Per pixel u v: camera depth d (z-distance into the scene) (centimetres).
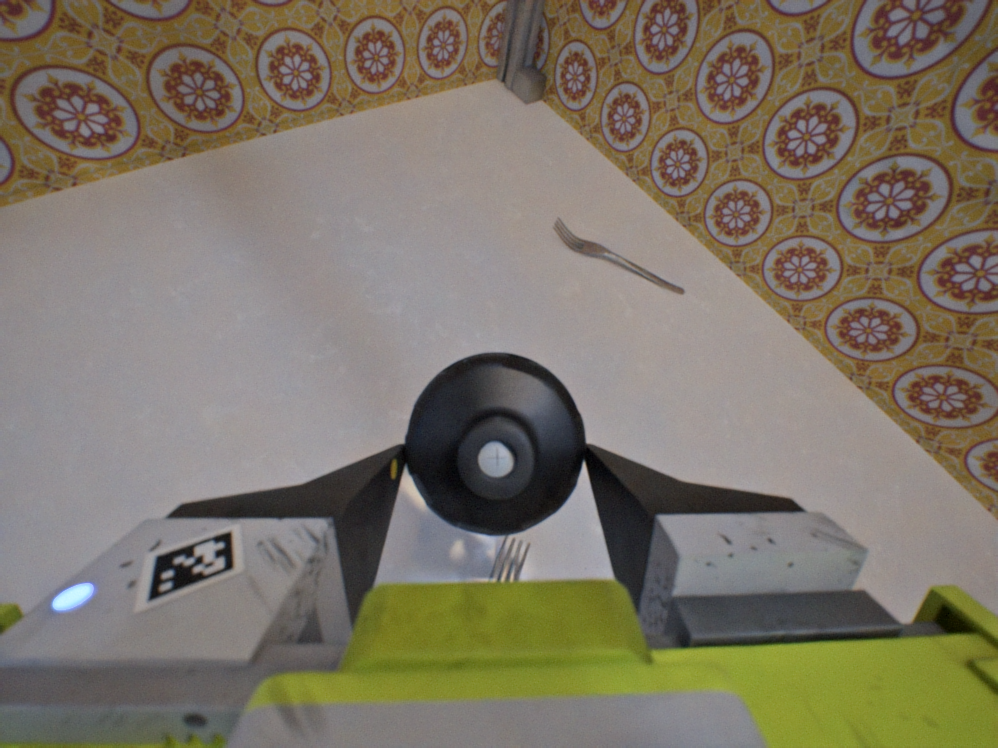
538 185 53.0
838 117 36.9
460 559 31.0
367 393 35.4
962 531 42.2
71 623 5.2
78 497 27.5
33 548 25.8
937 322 39.2
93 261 35.5
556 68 57.5
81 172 38.0
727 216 50.0
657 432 39.8
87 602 5.6
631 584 9.1
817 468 41.9
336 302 38.8
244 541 6.9
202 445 30.7
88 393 30.6
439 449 12.4
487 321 41.5
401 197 46.9
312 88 46.2
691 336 46.6
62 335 32.1
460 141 53.8
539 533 33.1
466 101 58.3
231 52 38.7
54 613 5.4
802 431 43.7
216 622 5.4
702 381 43.9
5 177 34.6
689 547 7.0
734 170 46.5
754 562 6.9
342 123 50.6
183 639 5.1
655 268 50.5
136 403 31.1
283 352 35.5
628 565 9.3
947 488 44.5
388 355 37.5
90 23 31.1
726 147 45.8
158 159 41.5
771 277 49.8
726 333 48.0
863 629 6.5
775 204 45.0
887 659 6.1
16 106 31.8
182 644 5.0
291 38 41.0
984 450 41.6
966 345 38.3
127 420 30.4
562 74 57.3
